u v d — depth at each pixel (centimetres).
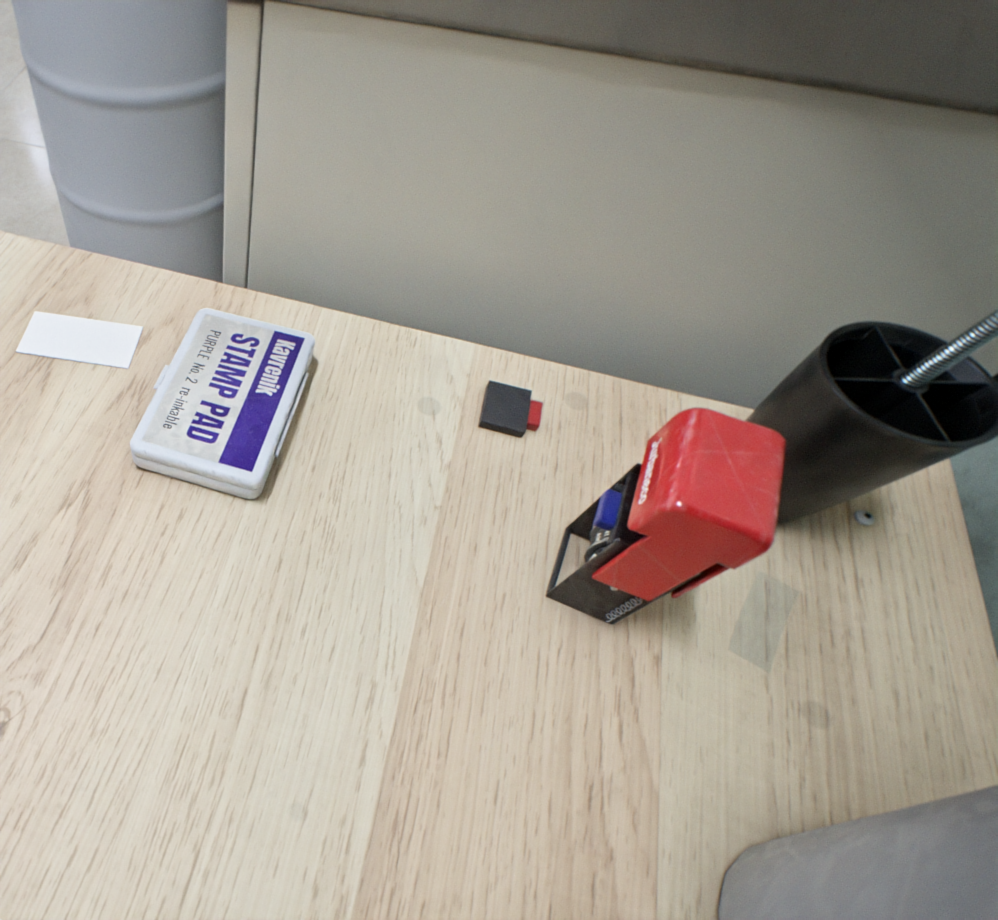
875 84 21.4
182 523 27.7
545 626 25.3
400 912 20.7
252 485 26.9
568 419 30.3
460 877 21.1
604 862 21.3
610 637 25.1
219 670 24.5
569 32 22.9
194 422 28.2
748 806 22.1
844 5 20.1
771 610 25.6
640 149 25.5
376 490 28.4
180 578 26.4
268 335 30.8
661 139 25.0
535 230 29.8
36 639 25.2
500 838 21.7
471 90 25.8
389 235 32.5
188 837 21.8
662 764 22.8
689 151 25.0
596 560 22.5
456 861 21.4
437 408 30.7
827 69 21.4
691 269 28.9
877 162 23.4
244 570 26.6
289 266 36.2
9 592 26.2
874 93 21.6
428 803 22.2
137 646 25.0
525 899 20.8
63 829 21.9
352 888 21.0
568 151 26.5
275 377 29.5
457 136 27.4
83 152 107.8
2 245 36.6
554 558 26.8
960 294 26.1
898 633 25.1
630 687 24.1
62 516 27.9
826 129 23.1
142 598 26.0
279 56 27.1
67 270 35.6
